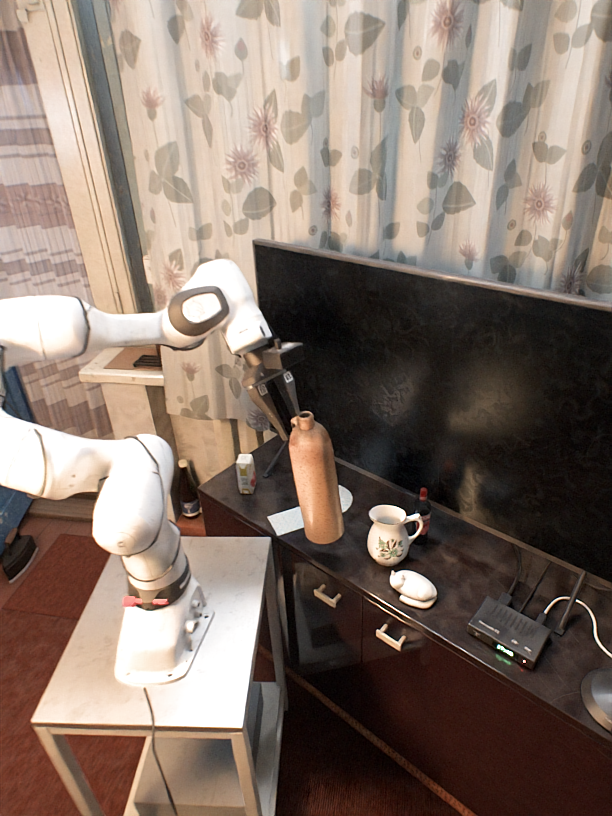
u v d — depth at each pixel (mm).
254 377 1025
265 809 1303
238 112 1306
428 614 1099
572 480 1011
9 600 2062
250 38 1258
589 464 976
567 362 924
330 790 1464
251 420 1775
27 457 843
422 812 1411
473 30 1198
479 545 1254
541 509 1083
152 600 985
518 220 1370
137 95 1360
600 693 921
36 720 936
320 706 1662
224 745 1338
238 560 1233
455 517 1337
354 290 1161
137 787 1265
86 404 2517
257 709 1413
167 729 925
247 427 1998
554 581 1157
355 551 1254
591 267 1386
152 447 970
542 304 911
